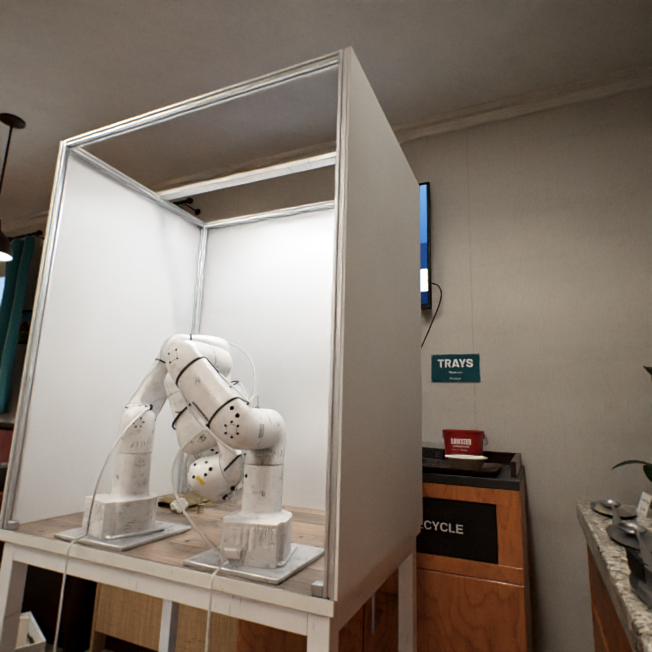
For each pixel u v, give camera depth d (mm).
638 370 1768
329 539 725
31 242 3409
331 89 2135
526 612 1368
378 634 1468
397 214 1151
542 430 1868
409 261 1245
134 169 2907
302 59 1960
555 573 1757
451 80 2054
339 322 785
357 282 853
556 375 1884
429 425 2062
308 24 1783
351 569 755
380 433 934
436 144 2310
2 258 2369
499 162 2155
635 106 1951
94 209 1322
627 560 680
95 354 1301
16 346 3343
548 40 1822
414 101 2199
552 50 1870
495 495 1402
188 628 1901
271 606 750
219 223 1716
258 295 1602
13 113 2386
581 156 2005
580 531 1749
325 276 1504
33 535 999
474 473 1445
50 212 1197
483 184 2168
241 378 1566
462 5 1680
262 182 2745
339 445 743
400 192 1191
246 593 762
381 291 991
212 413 830
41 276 1161
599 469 1760
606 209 1923
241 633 1667
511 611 1327
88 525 932
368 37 1835
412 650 1140
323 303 1488
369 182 951
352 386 802
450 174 2248
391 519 973
